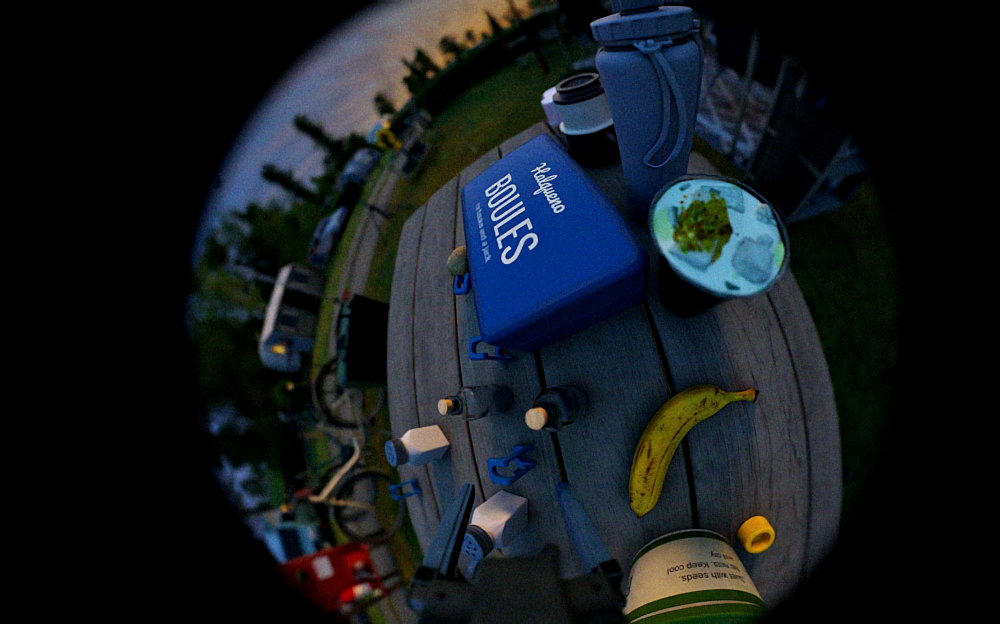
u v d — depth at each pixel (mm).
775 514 91
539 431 232
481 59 3139
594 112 188
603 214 154
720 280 90
